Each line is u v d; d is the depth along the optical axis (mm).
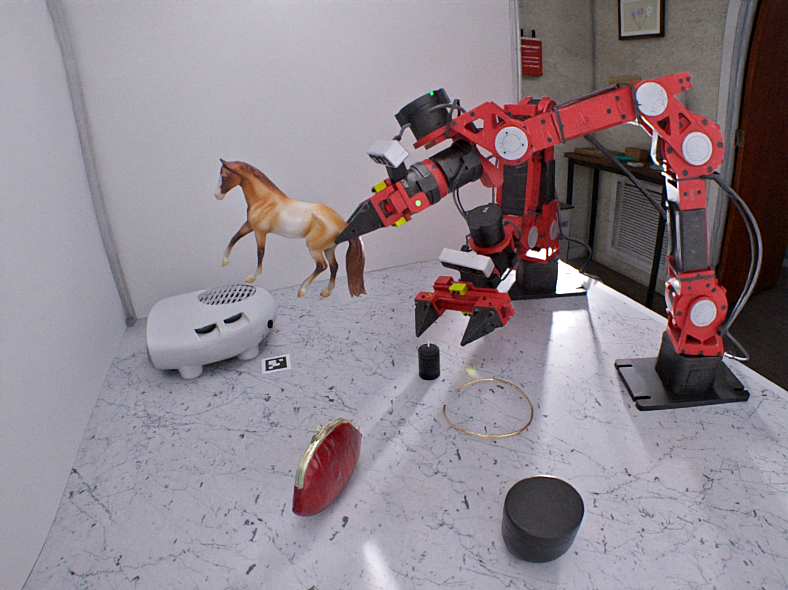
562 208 2648
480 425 591
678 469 470
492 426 587
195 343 695
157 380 729
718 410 552
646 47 2111
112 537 420
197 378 732
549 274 935
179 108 827
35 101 566
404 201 516
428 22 928
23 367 457
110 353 794
